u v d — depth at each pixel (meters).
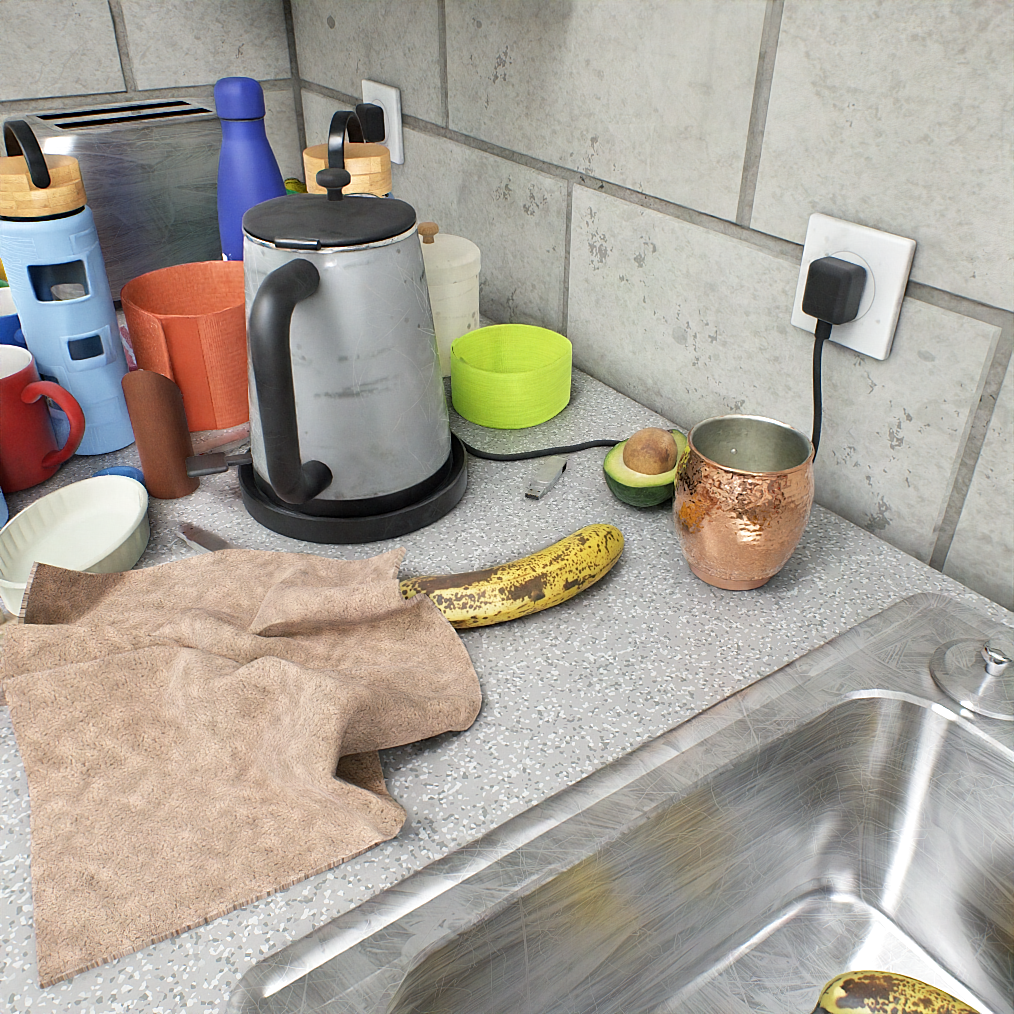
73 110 1.076
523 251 0.999
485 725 0.542
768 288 0.739
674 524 0.650
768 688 0.564
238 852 0.465
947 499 0.667
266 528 0.711
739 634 0.611
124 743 0.512
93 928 0.432
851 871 0.630
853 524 0.720
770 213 0.715
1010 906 0.550
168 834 0.474
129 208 1.029
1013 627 0.619
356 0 1.129
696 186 0.769
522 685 0.570
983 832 0.552
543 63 0.881
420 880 0.452
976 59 0.560
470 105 0.999
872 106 0.622
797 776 0.567
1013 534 0.630
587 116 0.853
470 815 0.489
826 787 0.593
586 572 0.626
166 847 0.468
